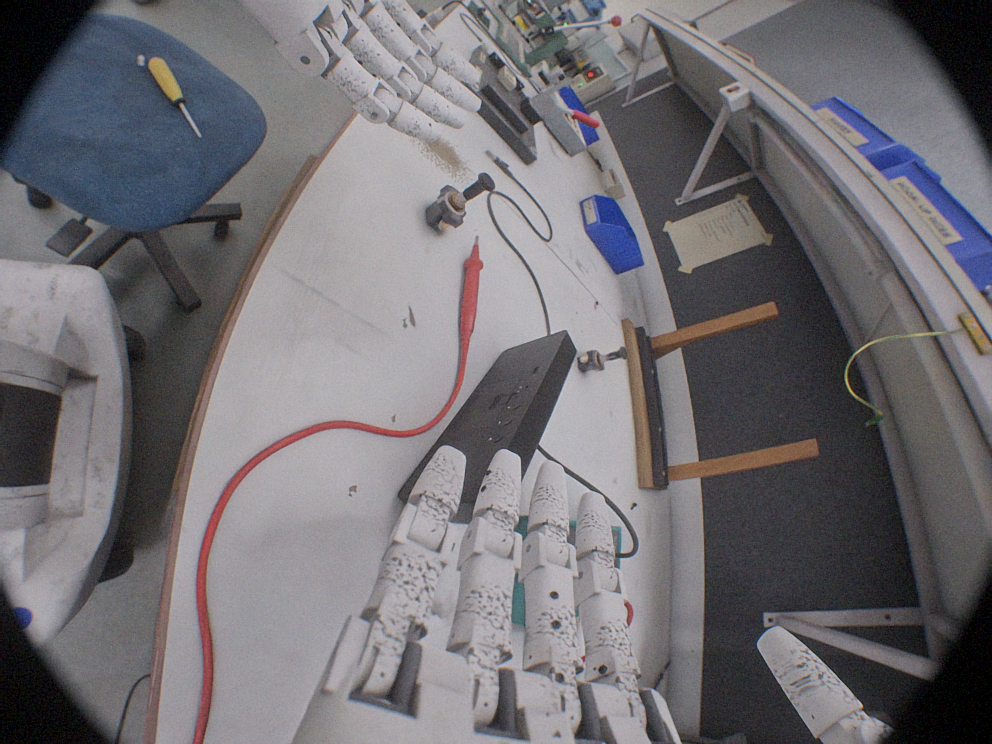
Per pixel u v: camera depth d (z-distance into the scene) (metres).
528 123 0.510
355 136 0.216
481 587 0.068
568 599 0.074
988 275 0.227
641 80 1.335
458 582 0.196
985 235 0.200
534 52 0.733
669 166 1.055
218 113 0.397
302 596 0.121
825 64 0.671
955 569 0.243
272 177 0.919
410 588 0.058
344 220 0.196
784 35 0.808
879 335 0.424
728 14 1.055
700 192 0.929
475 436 0.195
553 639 0.061
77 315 0.272
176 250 0.647
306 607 0.120
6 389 0.154
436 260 0.260
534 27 0.670
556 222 0.512
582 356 0.422
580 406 0.403
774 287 0.697
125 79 0.268
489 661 0.050
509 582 0.072
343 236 0.194
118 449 0.318
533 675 0.051
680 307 0.881
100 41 0.233
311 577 0.128
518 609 0.199
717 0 1.141
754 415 0.654
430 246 0.259
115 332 0.330
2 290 0.199
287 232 0.162
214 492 0.107
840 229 0.465
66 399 0.280
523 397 0.205
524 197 0.438
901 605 0.309
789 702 0.359
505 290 0.331
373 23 0.094
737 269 0.786
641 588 0.460
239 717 0.077
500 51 0.638
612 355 0.399
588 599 0.082
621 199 1.159
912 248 0.263
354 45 0.091
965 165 0.372
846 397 0.509
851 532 0.419
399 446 0.193
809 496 0.505
